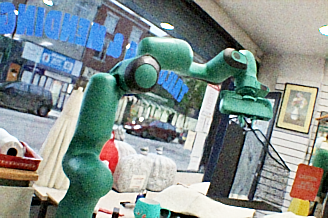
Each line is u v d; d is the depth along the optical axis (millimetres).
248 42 3950
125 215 1310
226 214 1371
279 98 3608
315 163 3115
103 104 786
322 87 3695
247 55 1072
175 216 1415
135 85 780
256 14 3142
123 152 2096
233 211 1439
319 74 3698
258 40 3935
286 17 2959
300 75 3873
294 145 3716
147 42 855
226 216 1355
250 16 3247
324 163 3039
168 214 1434
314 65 3766
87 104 785
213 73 1072
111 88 799
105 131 800
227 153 1055
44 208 1343
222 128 4584
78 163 770
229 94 1008
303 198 1869
